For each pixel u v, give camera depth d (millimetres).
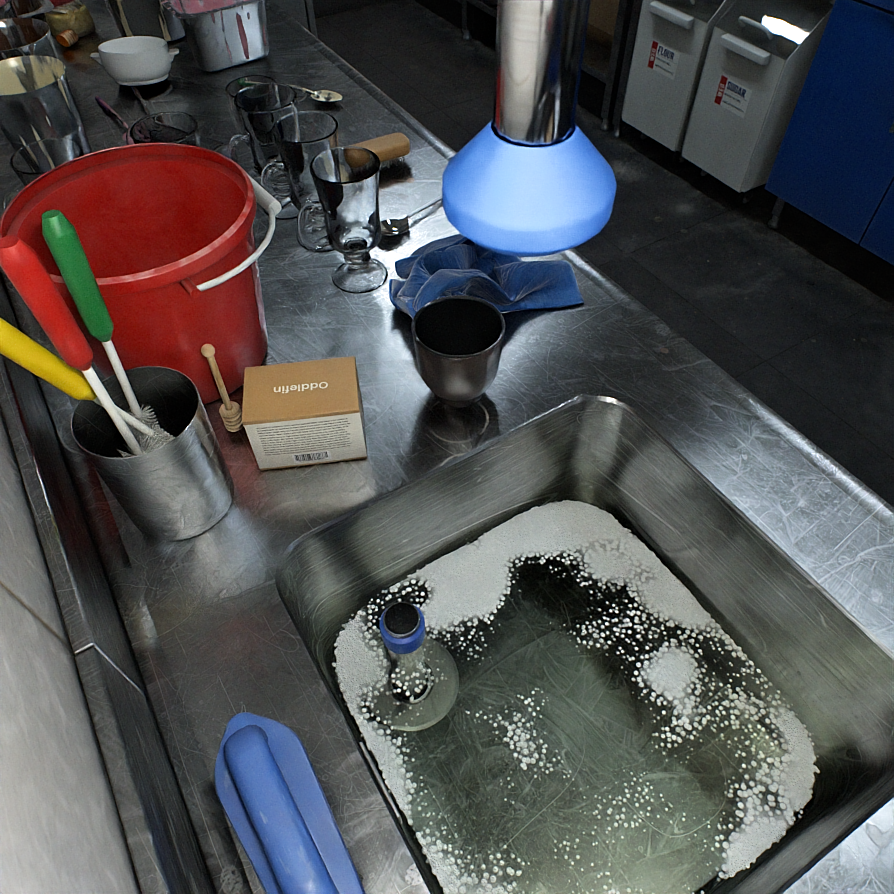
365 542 697
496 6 3154
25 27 953
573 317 816
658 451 714
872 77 1905
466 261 829
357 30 3522
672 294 2216
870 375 1981
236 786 474
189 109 1149
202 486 604
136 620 585
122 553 628
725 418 716
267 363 778
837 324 2114
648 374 757
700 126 2420
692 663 707
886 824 485
